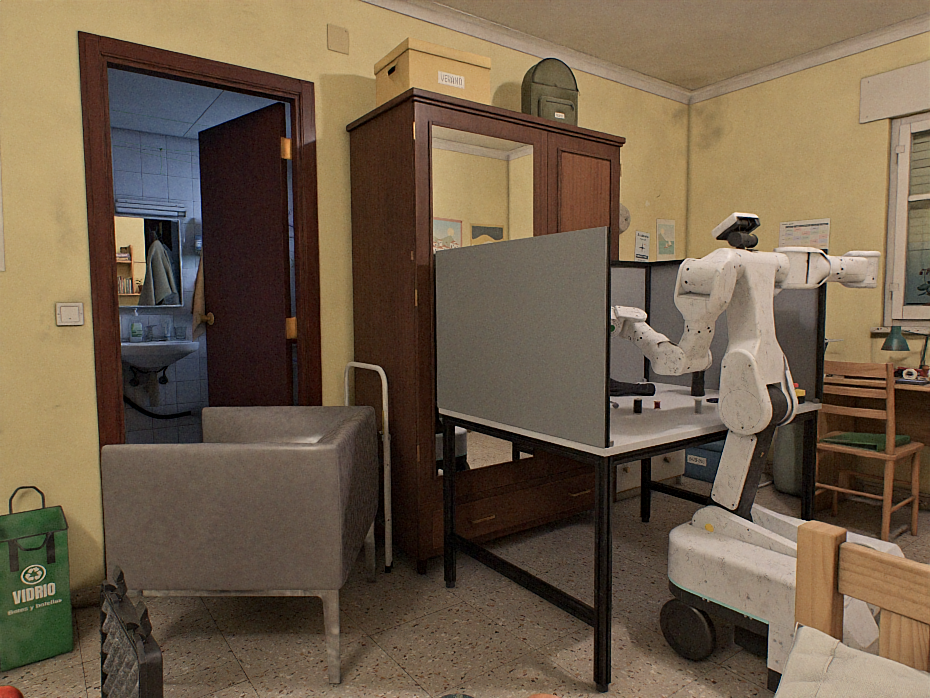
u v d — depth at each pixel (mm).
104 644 1460
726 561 1762
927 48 3150
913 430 3218
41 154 2119
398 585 2416
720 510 1959
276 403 2842
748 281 1844
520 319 1926
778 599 1644
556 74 3042
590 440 1702
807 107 3644
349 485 1839
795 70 3684
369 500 2180
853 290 3488
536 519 2806
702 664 1873
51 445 2182
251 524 1736
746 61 3690
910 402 3223
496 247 2009
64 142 2156
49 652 1929
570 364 1753
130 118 3598
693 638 1875
